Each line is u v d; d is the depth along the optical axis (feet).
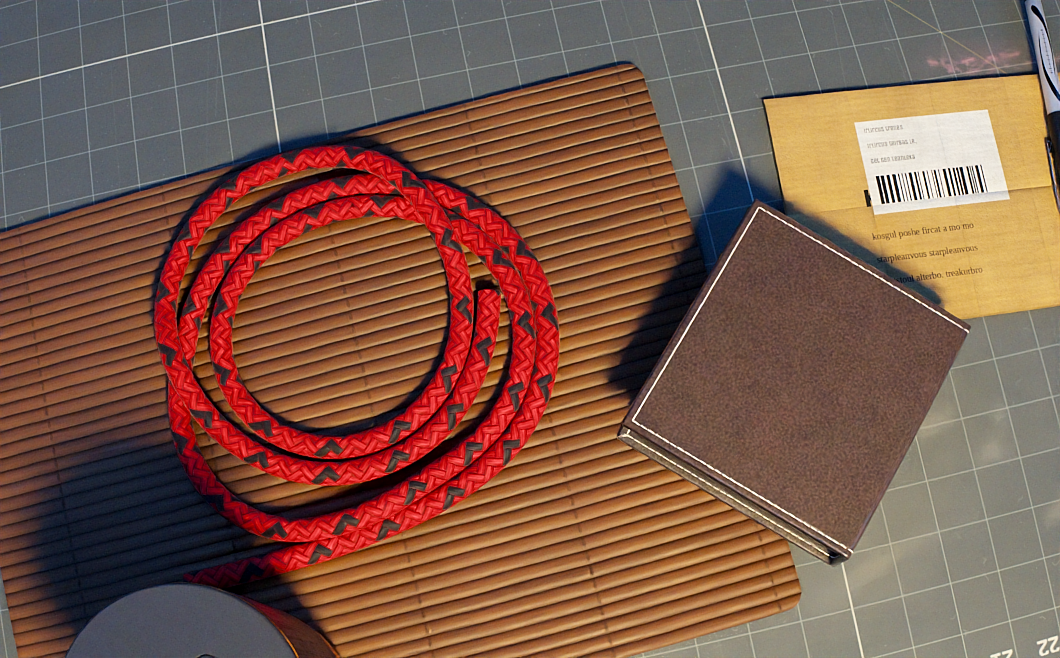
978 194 2.229
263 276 2.224
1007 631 2.054
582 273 2.210
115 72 2.347
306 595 2.089
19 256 2.246
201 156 2.299
